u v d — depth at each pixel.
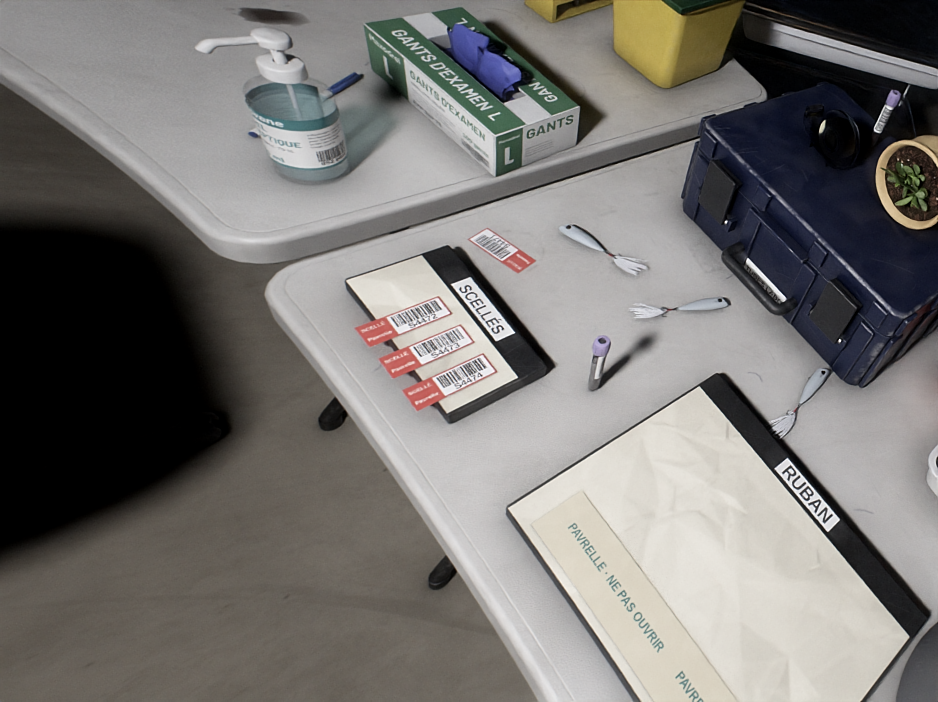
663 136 1.119
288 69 0.741
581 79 1.115
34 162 1.515
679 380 0.836
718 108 1.197
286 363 1.381
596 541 0.672
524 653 0.622
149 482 1.236
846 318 0.837
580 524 0.676
